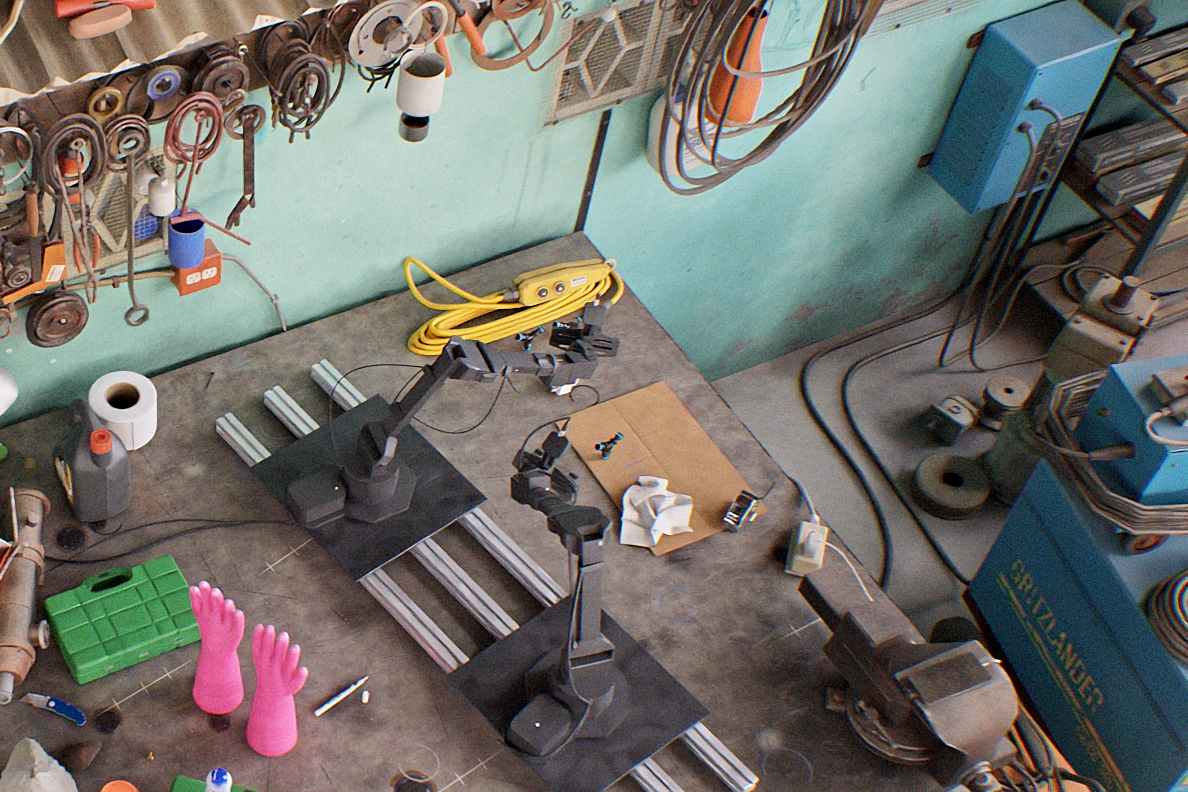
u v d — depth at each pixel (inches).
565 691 153.04
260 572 166.69
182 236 163.97
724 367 227.72
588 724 154.38
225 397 179.35
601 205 193.49
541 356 164.36
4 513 167.22
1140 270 216.71
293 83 152.66
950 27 196.53
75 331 166.68
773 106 193.57
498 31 168.15
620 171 190.66
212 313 179.85
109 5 143.47
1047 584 183.14
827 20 170.99
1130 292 194.95
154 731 156.72
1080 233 237.66
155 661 160.98
